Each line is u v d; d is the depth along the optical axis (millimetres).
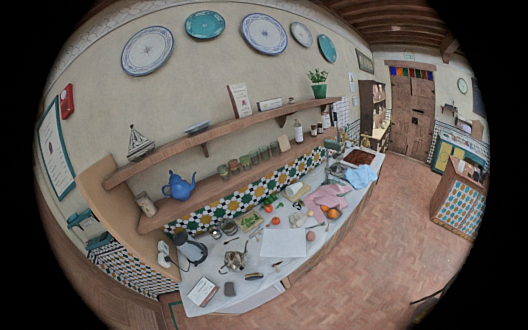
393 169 1986
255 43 674
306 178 1259
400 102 1839
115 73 315
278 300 827
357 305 470
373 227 1229
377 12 532
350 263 967
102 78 263
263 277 520
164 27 353
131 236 356
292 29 750
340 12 892
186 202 602
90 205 184
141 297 442
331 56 1080
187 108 637
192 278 528
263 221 911
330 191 978
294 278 805
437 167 1094
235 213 994
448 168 501
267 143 978
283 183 1175
